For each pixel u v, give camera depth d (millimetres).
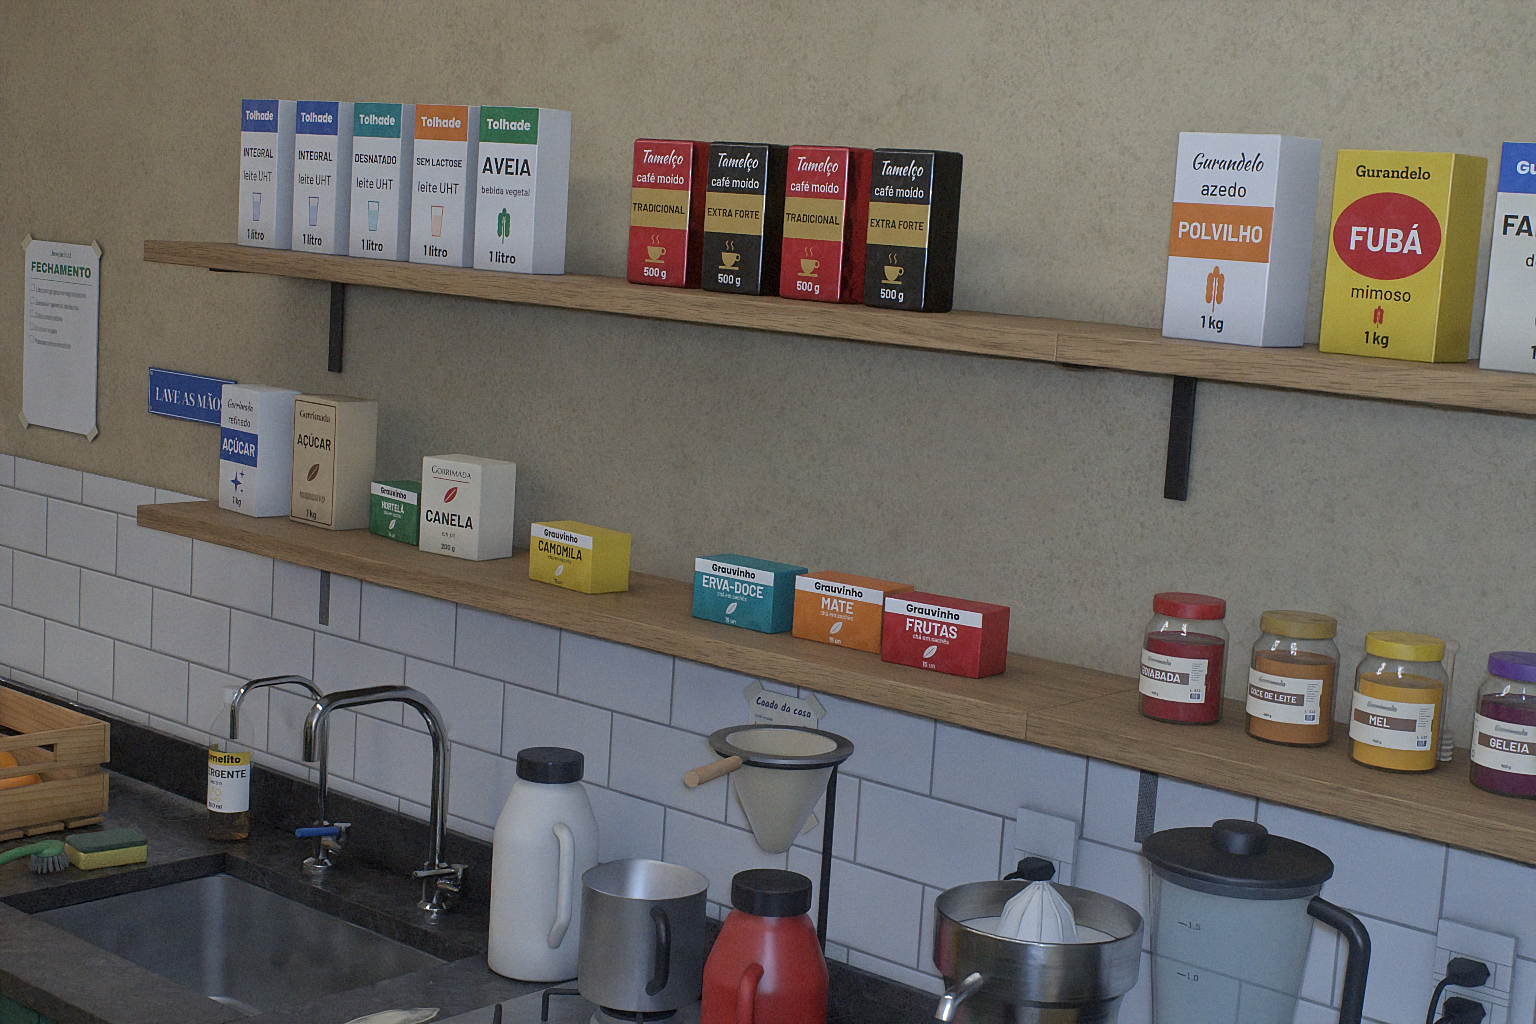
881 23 2526
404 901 3012
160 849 3173
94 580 3612
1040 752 2434
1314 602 2220
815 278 2427
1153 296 2318
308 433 3020
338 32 3146
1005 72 2421
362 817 3179
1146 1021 2366
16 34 3681
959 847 2513
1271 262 2050
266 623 3322
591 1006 2633
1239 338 2073
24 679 3767
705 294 2446
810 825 2651
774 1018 2259
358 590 3177
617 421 2834
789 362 2643
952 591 2508
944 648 2315
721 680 2733
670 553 2788
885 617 2352
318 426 3004
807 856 2660
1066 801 2416
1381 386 1902
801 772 2238
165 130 3427
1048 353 2119
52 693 3712
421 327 3068
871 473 2573
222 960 3186
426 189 2805
